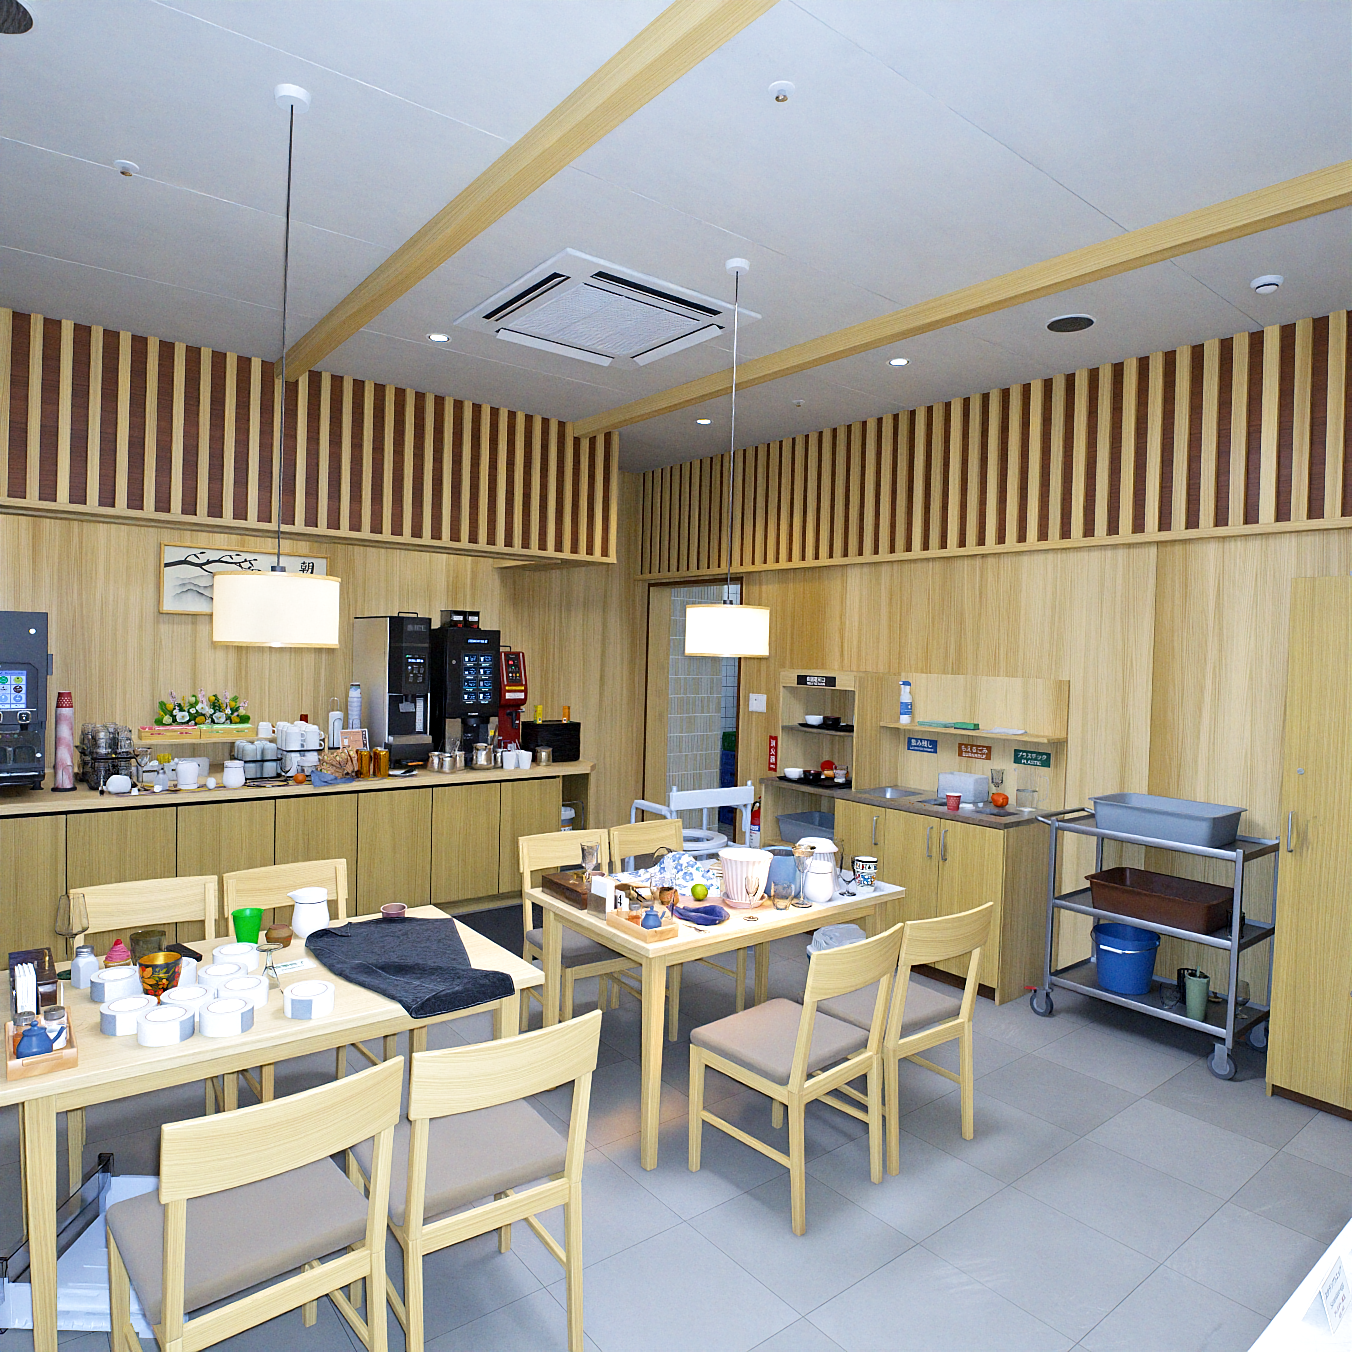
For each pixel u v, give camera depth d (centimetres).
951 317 340.6
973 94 217.3
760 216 283.9
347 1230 171.4
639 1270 224.0
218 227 298.9
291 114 224.0
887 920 451.9
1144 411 401.4
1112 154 240.8
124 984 208.2
